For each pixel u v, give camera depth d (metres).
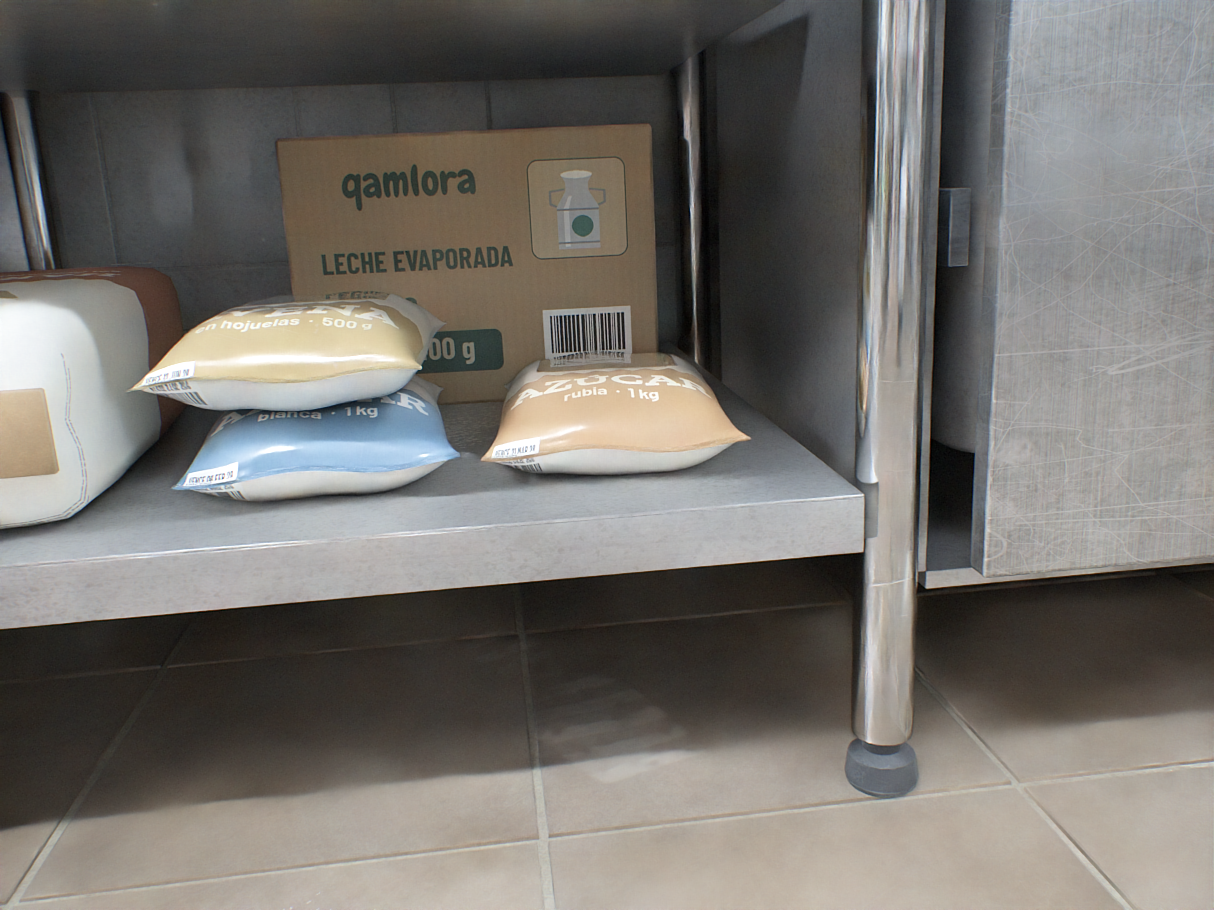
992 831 0.614
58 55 0.779
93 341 0.621
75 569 0.545
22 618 0.548
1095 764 0.677
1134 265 0.572
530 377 0.709
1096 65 0.542
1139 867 0.577
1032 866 0.582
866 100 0.561
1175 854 0.587
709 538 0.588
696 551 0.588
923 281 0.579
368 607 0.984
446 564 0.571
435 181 0.840
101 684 0.853
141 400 0.713
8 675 0.876
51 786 0.707
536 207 0.851
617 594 0.988
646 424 0.631
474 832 0.634
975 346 0.644
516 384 0.718
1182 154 0.560
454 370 0.879
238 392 0.592
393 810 0.660
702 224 1.111
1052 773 0.668
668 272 1.186
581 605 0.966
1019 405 0.583
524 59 0.921
